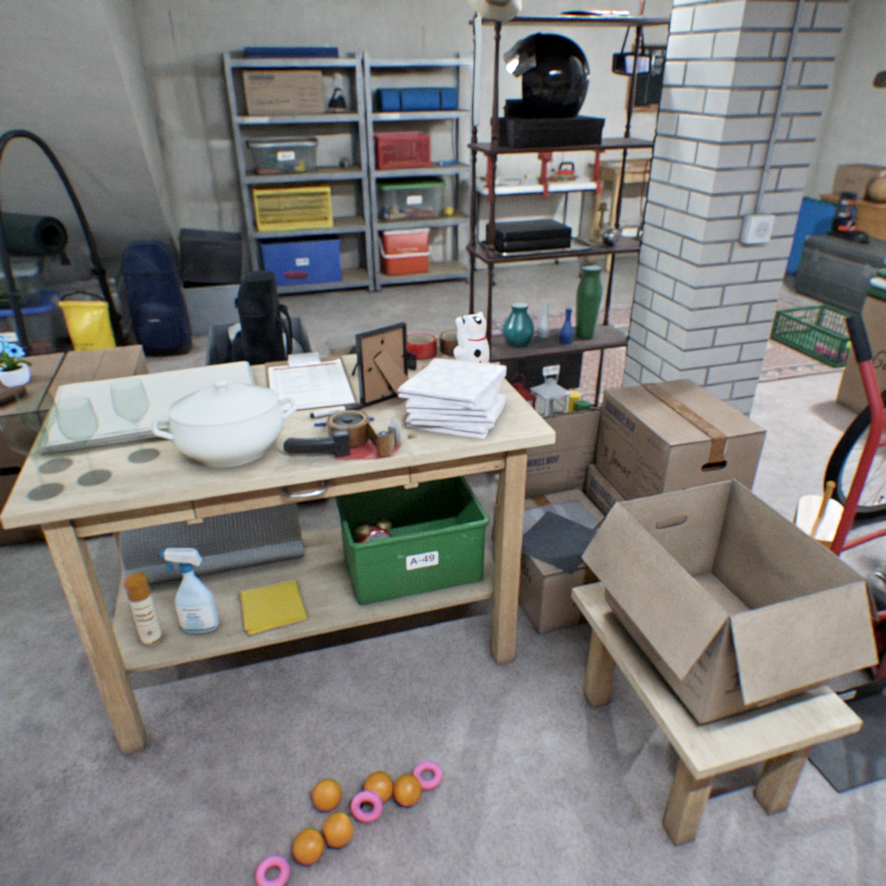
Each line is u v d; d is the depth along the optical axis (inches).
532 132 94.22
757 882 59.02
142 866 60.50
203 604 70.55
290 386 74.07
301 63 179.18
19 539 101.43
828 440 127.95
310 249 202.54
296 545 80.42
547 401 117.73
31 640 84.45
